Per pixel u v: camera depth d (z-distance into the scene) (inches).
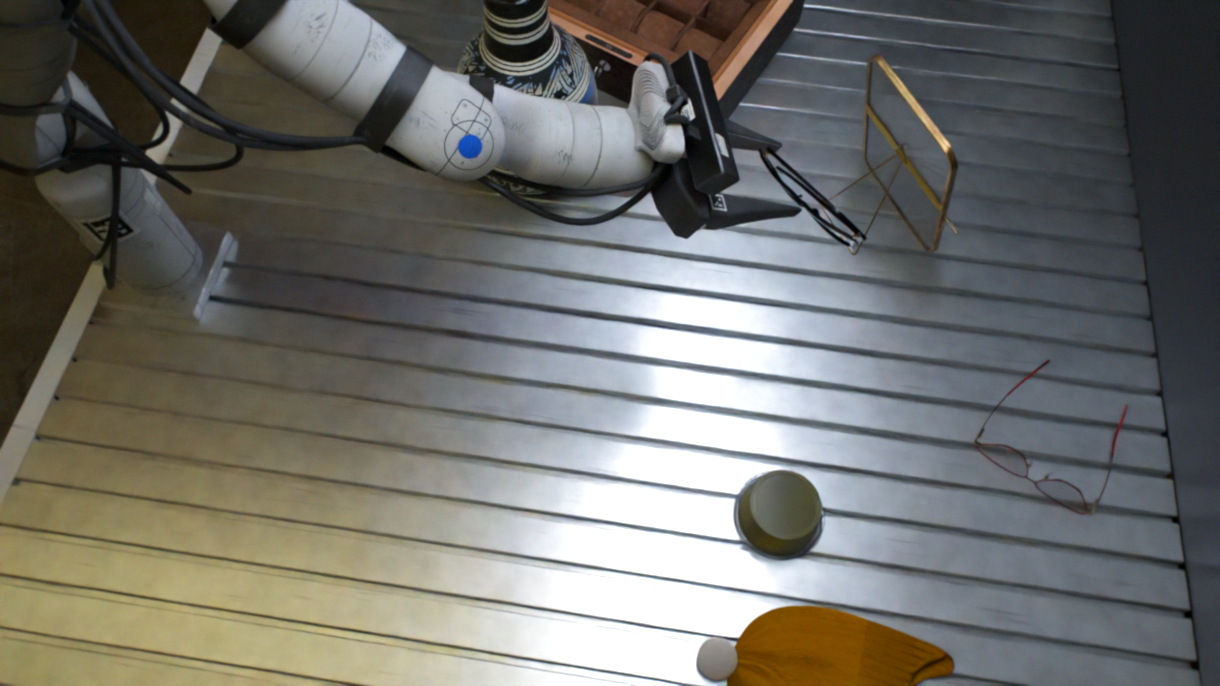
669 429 40.56
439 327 42.80
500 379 42.04
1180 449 39.55
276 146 22.78
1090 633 36.75
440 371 42.26
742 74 46.61
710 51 47.39
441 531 38.37
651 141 28.28
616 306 43.39
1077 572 37.86
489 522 38.56
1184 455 39.19
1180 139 43.14
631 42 47.55
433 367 41.96
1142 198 45.95
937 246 43.72
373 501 38.93
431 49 50.73
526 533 38.36
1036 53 51.02
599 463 39.80
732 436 40.44
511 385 41.46
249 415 40.67
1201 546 37.13
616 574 38.09
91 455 39.75
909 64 50.56
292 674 35.77
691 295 43.75
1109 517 38.94
